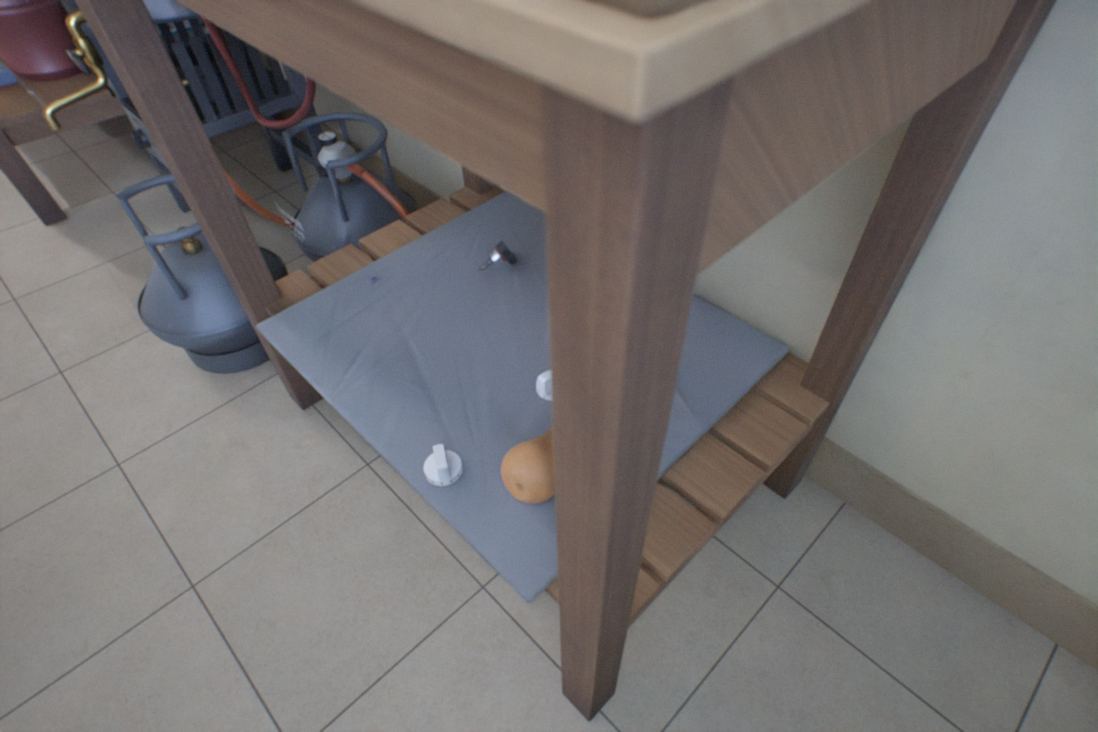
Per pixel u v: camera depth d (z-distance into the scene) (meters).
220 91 1.217
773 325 0.890
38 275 1.386
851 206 0.708
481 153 0.284
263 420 1.101
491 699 0.790
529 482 0.653
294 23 0.348
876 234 0.631
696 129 0.214
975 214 0.619
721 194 0.288
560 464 0.388
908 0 0.321
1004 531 0.796
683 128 0.208
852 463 0.914
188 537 0.949
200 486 1.010
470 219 1.067
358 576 0.903
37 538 0.954
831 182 0.710
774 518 0.955
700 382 0.810
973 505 0.808
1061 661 0.812
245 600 0.882
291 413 1.110
